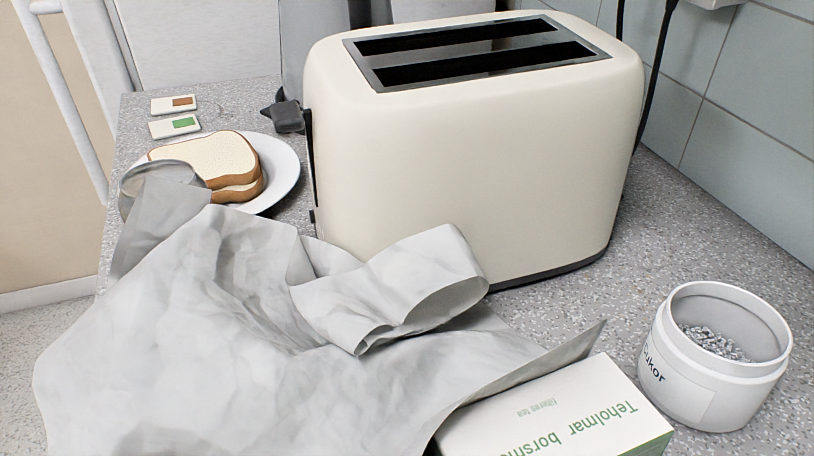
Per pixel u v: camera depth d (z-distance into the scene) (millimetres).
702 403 373
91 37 771
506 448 308
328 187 413
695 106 603
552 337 456
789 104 503
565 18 489
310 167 453
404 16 892
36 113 1408
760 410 405
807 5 473
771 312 384
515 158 407
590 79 396
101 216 1624
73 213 1592
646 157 669
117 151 683
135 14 771
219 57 839
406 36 459
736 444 384
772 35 506
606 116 415
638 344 450
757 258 530
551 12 501
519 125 392
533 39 448
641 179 633
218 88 821
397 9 881
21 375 1531
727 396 362
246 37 834
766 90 522
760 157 541
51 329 1655
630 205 595
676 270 517
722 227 566
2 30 1285
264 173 636
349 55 427
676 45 611
